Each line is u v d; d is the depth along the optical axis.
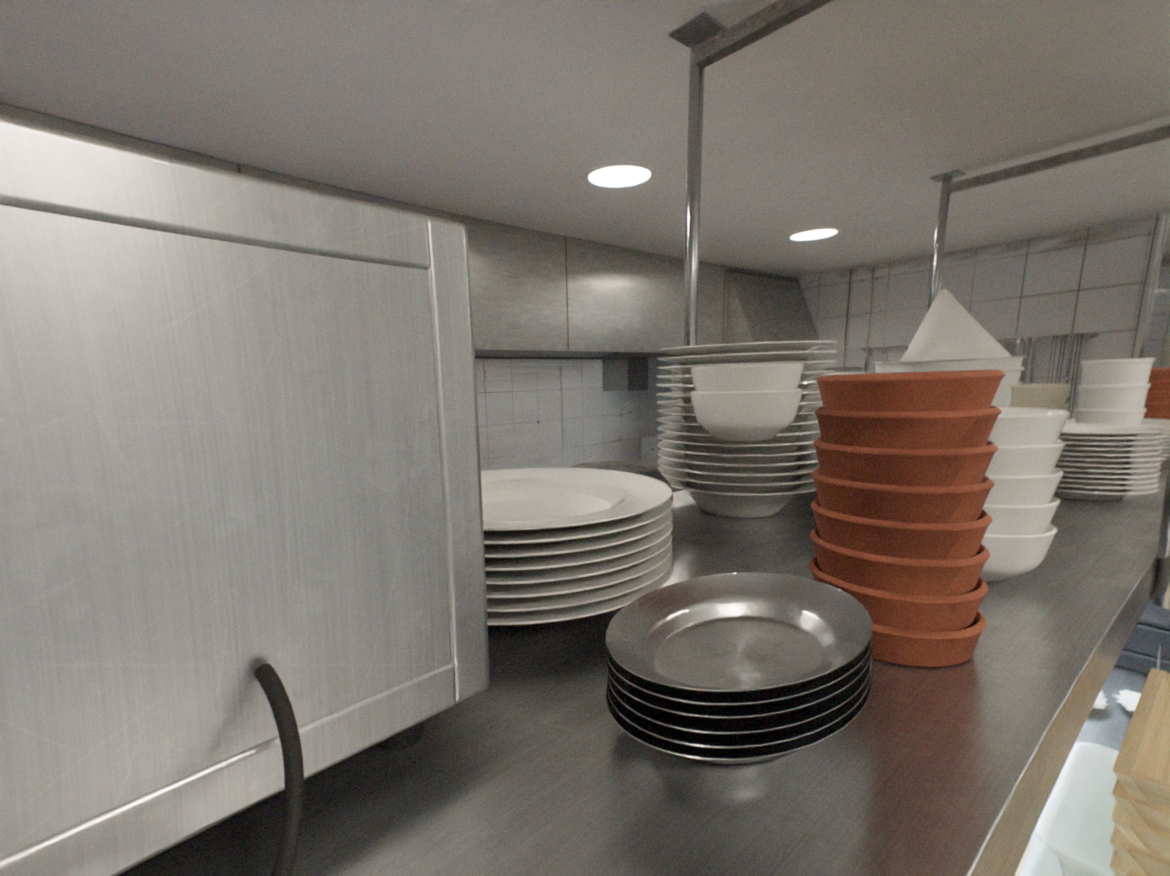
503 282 2.380
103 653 0.237
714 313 3.392
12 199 0.211
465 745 0.358
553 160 1.699
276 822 0.308
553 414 3.976
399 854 0.284
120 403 0.232
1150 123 1.746
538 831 0.293
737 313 3.414
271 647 0.276
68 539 0.227
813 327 3.918
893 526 0.427
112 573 0.236
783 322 3.670
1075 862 0.739
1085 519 0.856
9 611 0.220
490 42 1.127
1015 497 0.575
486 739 0.363
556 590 0.468
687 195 1.048
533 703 0.399
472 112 1.401
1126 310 2.941
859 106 1.333
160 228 0.235
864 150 1.739
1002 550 0.582
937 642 0.434
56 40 1.191
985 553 0.445
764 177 1.912
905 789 0.322
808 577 0.628
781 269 3.637
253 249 0.256
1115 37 1.166
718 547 0.736
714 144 1.624
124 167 0.227
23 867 0.230
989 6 1.024
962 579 0.434
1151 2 1.072
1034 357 3.134
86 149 0.221
